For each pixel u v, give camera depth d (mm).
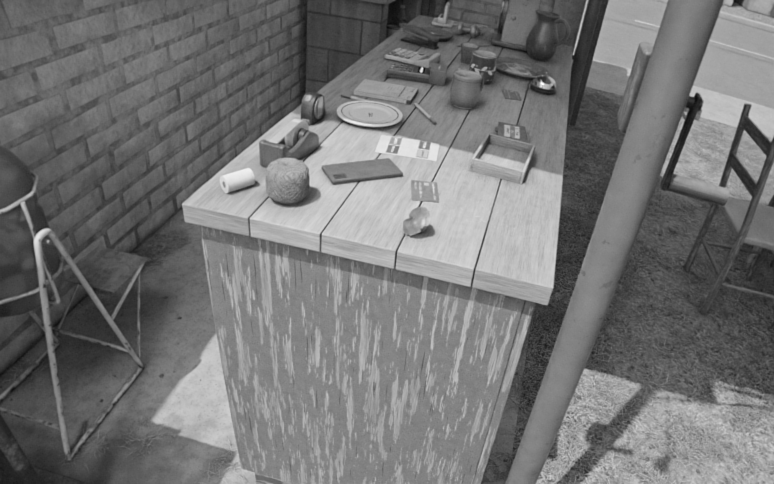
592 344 911
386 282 1054
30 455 1527
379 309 1098
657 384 2198
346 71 1655
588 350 916
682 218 3314
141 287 2138
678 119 667
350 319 1127
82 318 1963
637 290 2663
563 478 1800
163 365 1869
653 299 2626
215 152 2753
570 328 893
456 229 1063
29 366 1760
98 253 1819
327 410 1317
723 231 3303
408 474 1419
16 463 1083
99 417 1650
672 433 2016
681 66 617
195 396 1798
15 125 1546
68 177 1811
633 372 2228
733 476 1906
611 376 2190
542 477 1790
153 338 1952
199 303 2124
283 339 1196
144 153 2196
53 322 1900
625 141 707
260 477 1562
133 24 1915
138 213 2255
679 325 2512
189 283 2200
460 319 1078
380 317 1110
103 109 1889
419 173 1211
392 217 1060
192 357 1918
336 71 3455
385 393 1244
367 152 1252
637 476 1848
